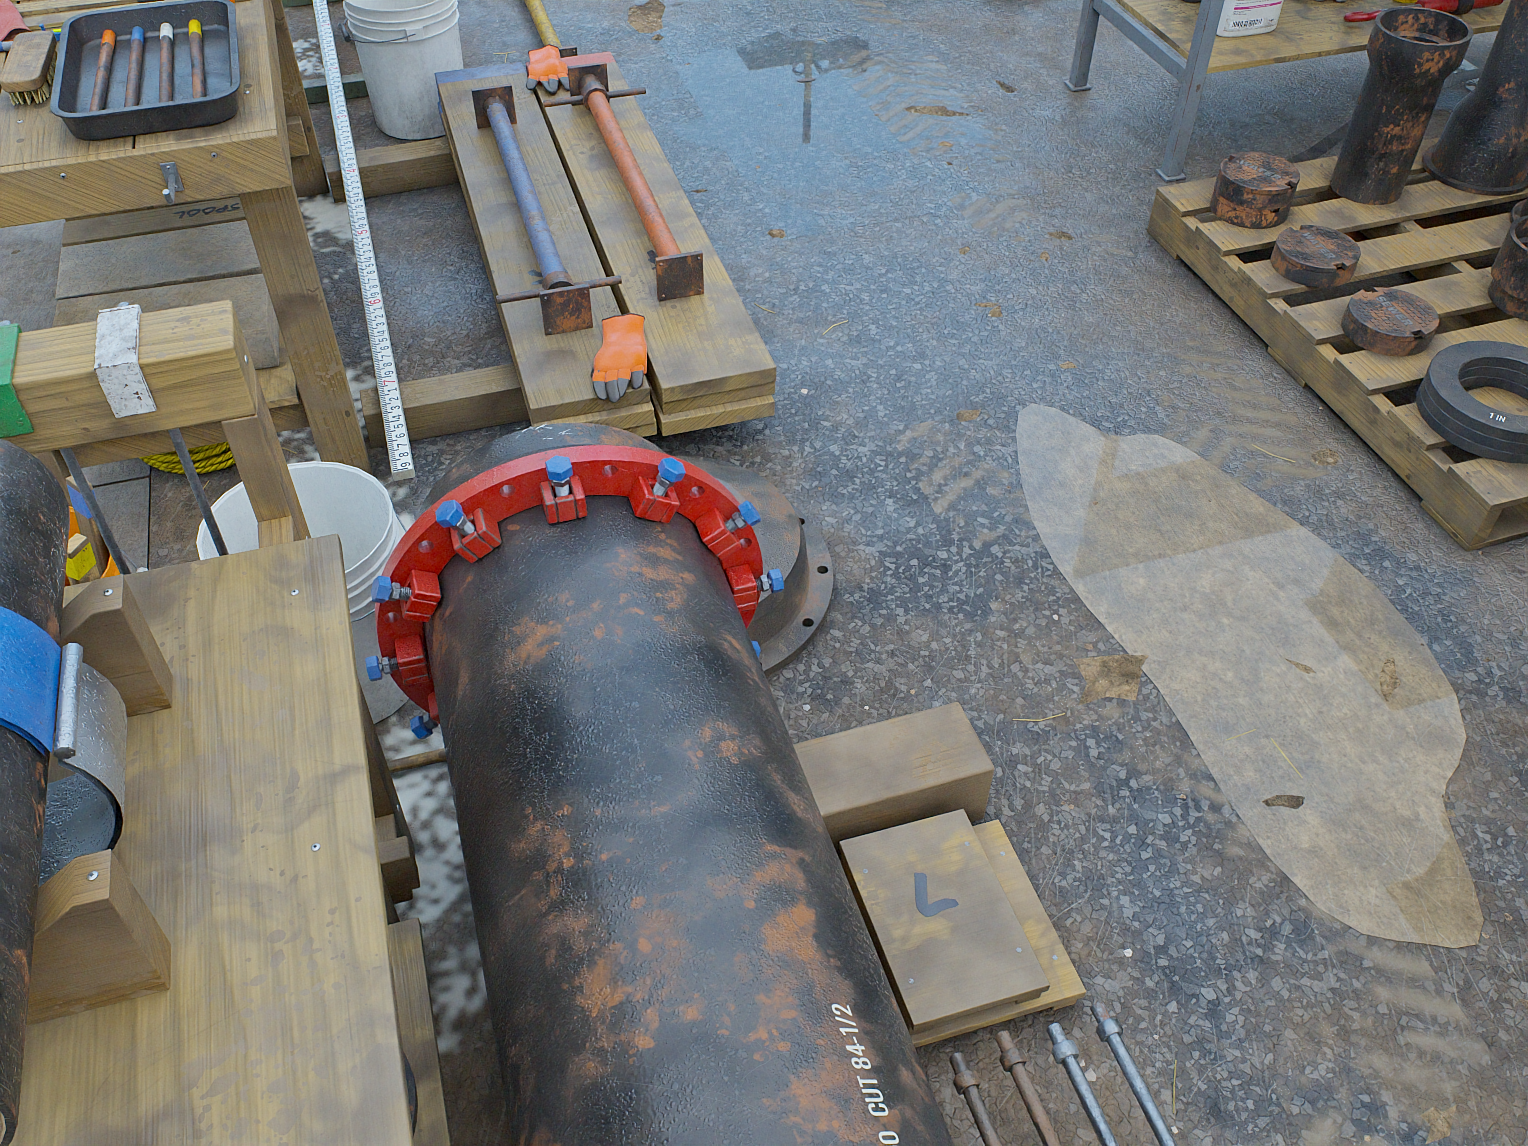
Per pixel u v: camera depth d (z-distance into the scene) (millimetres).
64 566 1171
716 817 1443
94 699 1080
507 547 1749
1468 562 2519
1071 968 1873
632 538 1756
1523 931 1974
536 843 1459
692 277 2760
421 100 3610
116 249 2687
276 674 1285
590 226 3044
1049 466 2714
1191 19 3532
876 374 2935
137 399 1311
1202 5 3225
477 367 2956
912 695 2294
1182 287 3172
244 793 1187
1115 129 3727
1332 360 2792
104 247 2692
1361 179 3171
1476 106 3177
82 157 2002
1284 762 2191
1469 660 2347
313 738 1230
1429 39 3052
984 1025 1826
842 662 2347
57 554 1150
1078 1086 1652
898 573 2502
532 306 2767
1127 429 2799
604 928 1356
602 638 1613
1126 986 1914
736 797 1475
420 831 2102
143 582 1372
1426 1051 1845
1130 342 3017
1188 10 3572
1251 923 1985
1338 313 2883
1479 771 2179
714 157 3620
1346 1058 1838
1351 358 2769
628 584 1686
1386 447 2685
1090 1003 1896
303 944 1083
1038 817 2118
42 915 968
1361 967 1934
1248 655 2355
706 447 2761
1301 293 3153
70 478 2005
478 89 3245
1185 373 2935
